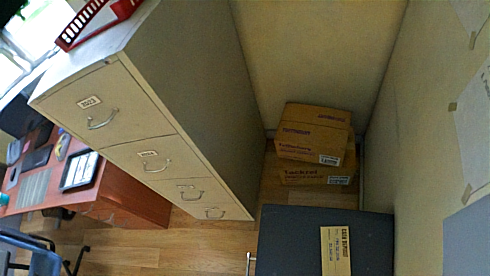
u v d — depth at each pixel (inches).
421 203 24.37
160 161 29.65
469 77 12.87
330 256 32.60
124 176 39.87
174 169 32.59
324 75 39.48
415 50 21.71
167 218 59.62
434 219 21.32
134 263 61.22
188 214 62.08
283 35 29.64
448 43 14.29
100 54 10.16
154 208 52.94
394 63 30.51
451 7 11.67
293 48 32.71
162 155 28.04
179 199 46.15
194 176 35.51
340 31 28.30
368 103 46.70
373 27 26.55
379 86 40.81
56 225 60.38
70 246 61.50
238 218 60.10
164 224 58.53
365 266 32.90
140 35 11.04
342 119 45.87
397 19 23.98
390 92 34.21
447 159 18.32
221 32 23.50
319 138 45.54
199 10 16.59
